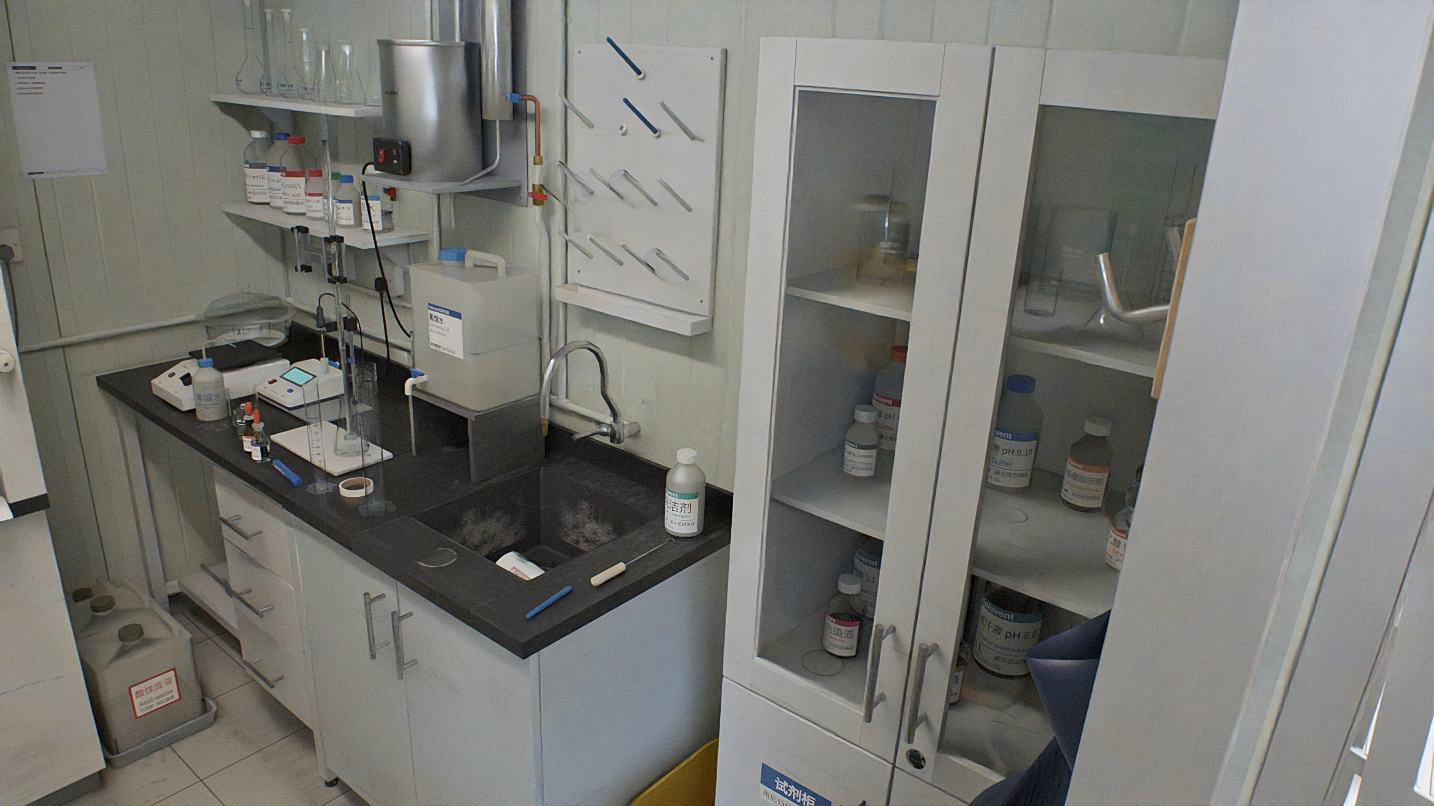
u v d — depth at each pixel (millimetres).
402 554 1794
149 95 2570
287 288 3041
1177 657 436
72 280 2535
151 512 2791
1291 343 376
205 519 3015
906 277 1381
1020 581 1182
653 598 1815
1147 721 453
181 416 2379
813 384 1458
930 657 1226
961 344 1093
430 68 2012
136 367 2729
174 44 2586
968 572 1167
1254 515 400
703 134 1816
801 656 1534
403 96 2032
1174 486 419
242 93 2771
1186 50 1280
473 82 2093
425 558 1785
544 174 2151
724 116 1799
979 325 1073
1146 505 429
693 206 1875
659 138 1888
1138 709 455
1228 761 494
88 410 2651
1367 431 427
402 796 2038
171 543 2943
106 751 2395
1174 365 407
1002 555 1244
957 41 1481
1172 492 420
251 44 2753
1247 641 414
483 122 2232
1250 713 490
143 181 2616
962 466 1130
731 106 1783
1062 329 1145
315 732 2289
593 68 1953
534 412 2188
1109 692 462
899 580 1227
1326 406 373
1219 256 385
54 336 2533
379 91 2476
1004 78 987
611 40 1785
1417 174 390
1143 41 1312
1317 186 356
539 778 1681
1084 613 1131
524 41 2080
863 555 1609
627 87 1908
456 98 2061
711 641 2024
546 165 2139
